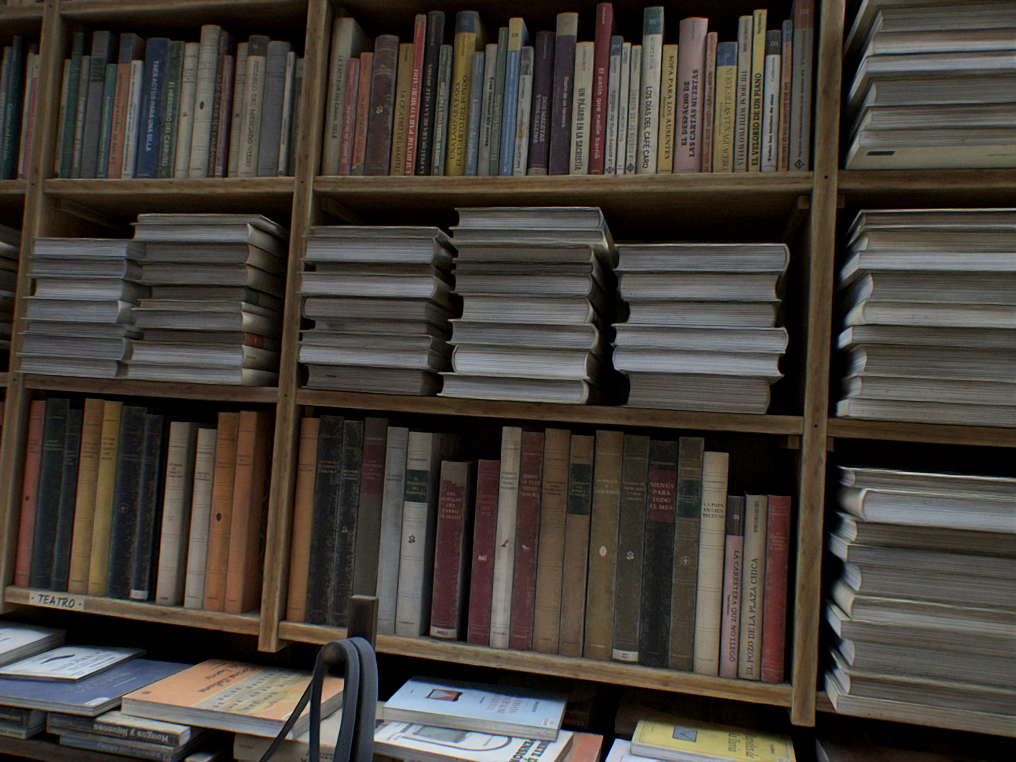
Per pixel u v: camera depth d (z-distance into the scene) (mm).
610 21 1105
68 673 1112
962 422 893
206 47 1243
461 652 1077
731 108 1057
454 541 1100
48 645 1236
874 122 926
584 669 1039
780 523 1008
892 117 922
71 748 1024
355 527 1139
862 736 1111
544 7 1180
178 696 1034
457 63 1154
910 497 880
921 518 876
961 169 979
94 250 1212
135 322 1223
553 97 1119
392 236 1093
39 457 1265
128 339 1197
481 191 1117
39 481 1265
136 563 1211
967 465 1206
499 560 1086
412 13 1221
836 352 1028
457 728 984
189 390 1197
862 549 894
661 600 1035
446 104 1148
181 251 1156
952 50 906
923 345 907
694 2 1141
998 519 861
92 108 1281
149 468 1216
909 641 882
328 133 1190
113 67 1282
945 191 997
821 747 979
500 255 1057
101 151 1276
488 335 1043
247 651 1449
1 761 1256
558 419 1069
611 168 1088
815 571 980
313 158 1172
